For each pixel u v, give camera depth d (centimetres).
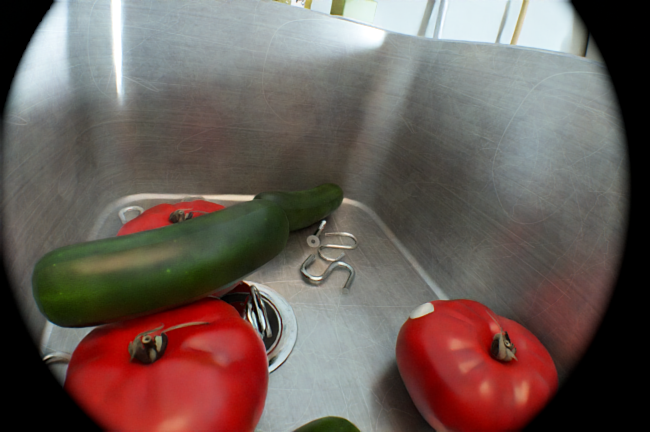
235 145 34.5
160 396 9.3
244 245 15.3
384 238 35.4
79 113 23.3
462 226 26.2
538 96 19.8
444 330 15.8
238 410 10.4
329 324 22.3
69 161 21.8
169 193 34.6
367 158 40.0
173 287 12.5
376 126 38.2
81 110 23.7
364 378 18.6
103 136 27.6
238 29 29.1
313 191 34.1
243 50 30.2
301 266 27.1
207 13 27.5
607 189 14.9
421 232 31.3
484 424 11.8
